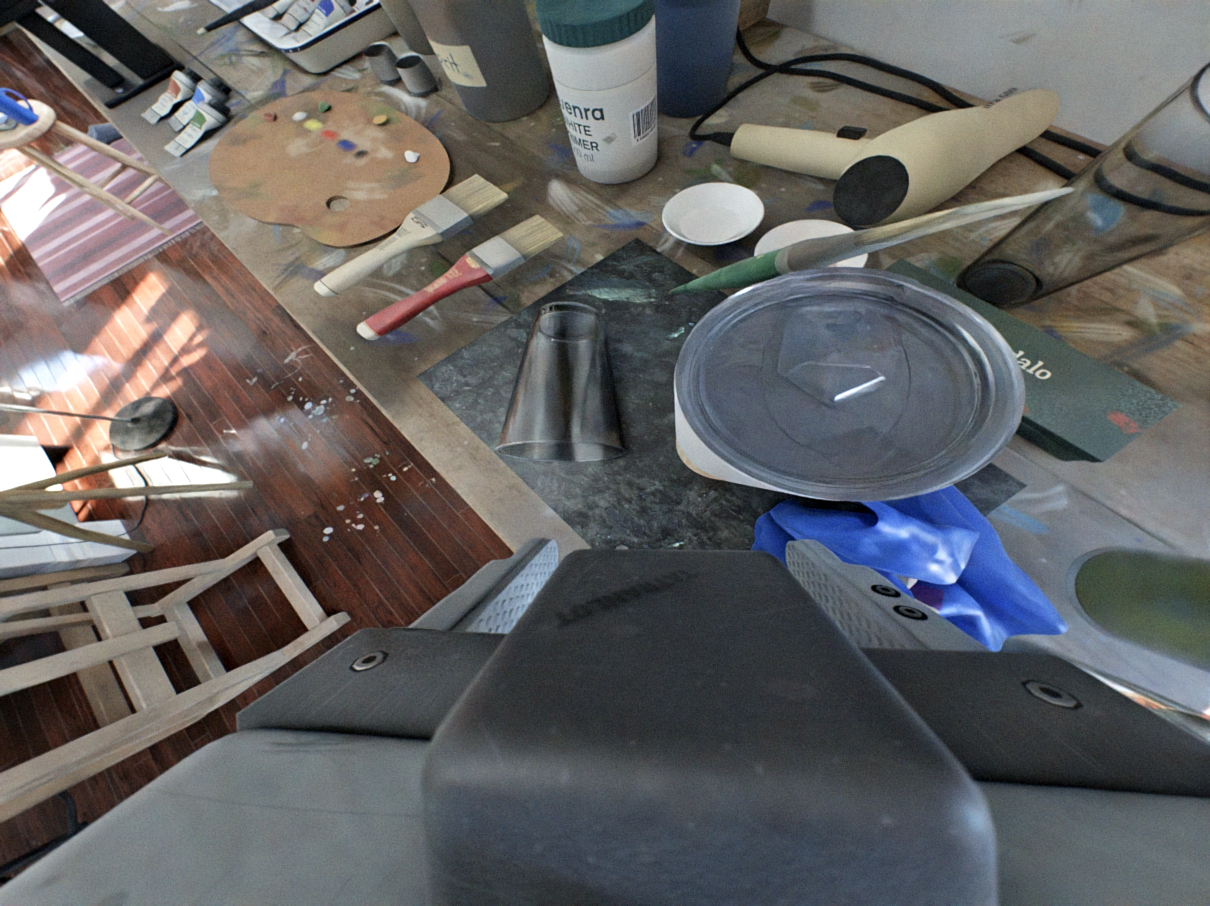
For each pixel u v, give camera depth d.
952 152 0.239
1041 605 0.201
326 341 0.351
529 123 0.401
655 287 0.324
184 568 1.081
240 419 1.403
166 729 1.034
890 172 0.252
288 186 0.411
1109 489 0.242
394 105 0.436
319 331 0.355
